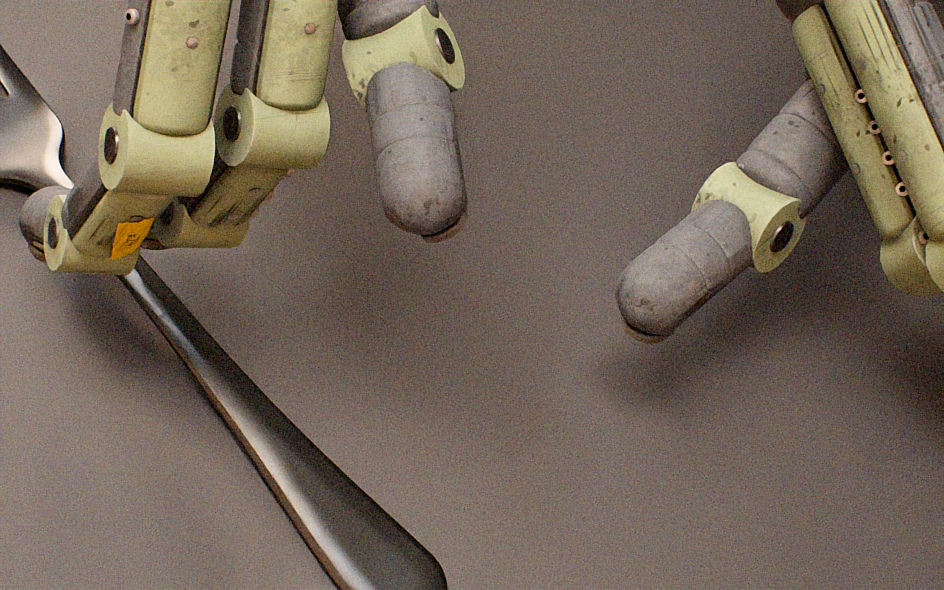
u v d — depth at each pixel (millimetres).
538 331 427
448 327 426
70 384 412
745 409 419
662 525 401
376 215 443
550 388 419
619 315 431
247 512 396
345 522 393
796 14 391
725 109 469
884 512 406
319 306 427
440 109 359
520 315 429
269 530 394
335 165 451
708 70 476
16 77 456
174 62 344
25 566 386
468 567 392
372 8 364
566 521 400
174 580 386
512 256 439
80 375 413
